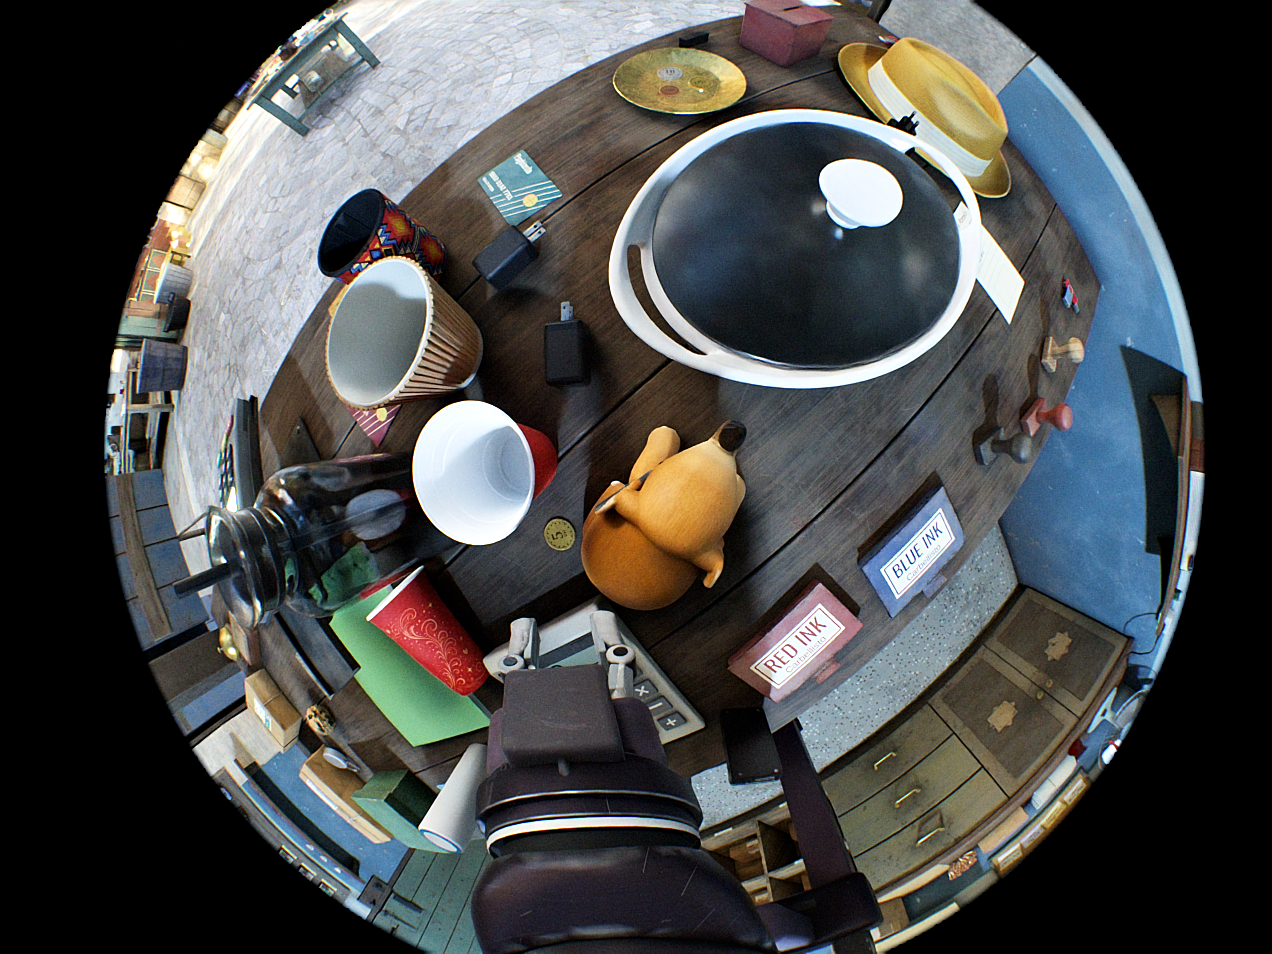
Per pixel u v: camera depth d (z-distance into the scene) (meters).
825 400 0.310
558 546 0.321
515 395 0.317
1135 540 0.358
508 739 0.079
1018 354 0.298
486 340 0.316
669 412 0.315
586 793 0.070
